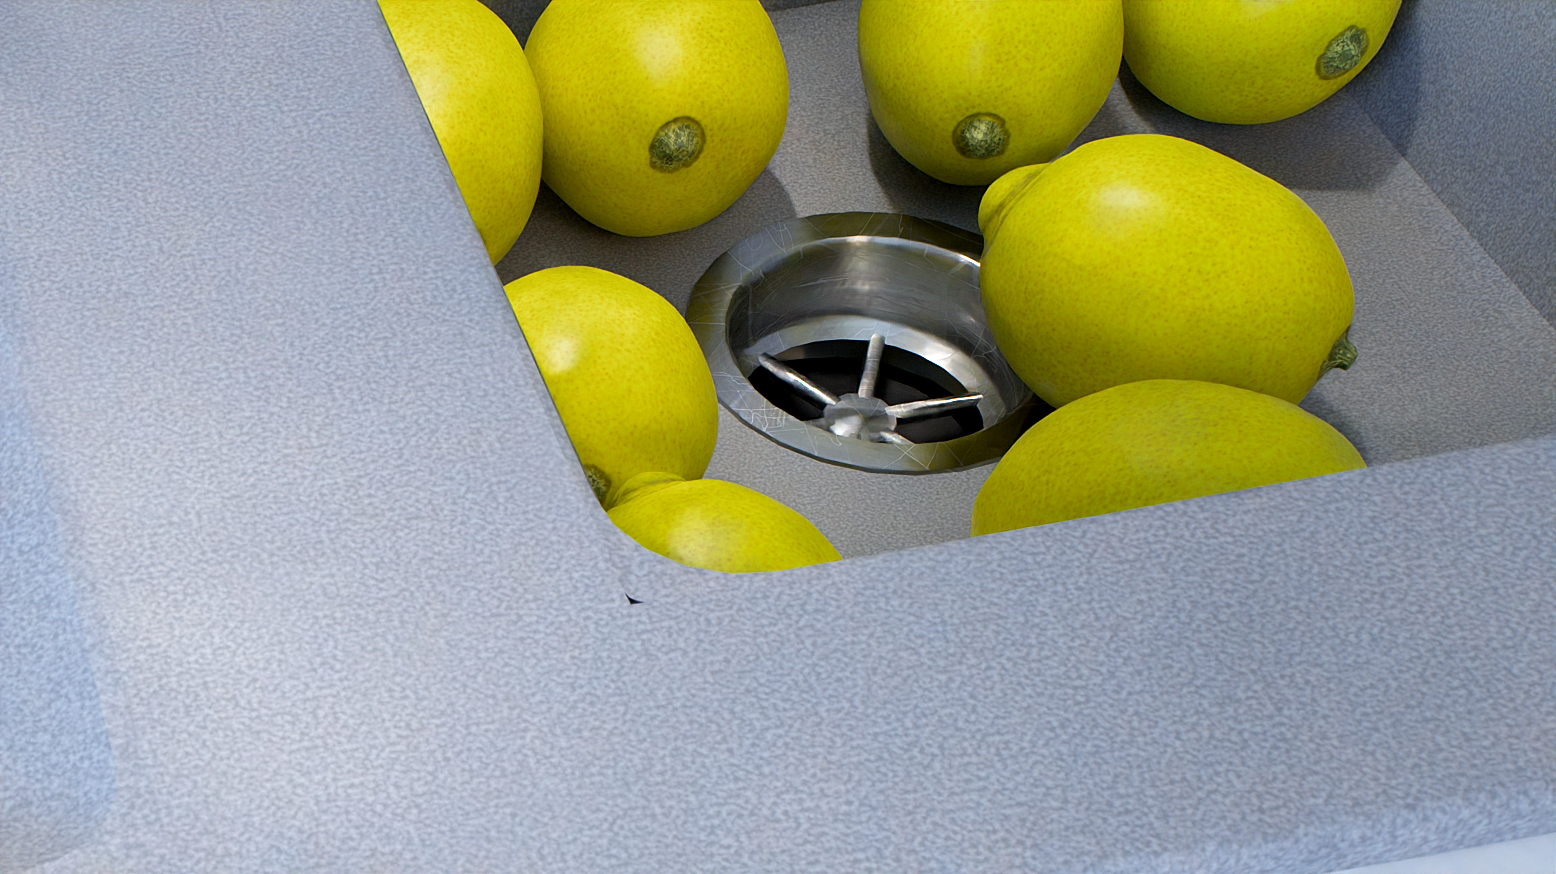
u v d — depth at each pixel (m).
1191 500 0.361
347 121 0.422
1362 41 0.678
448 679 0.340
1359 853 0.326
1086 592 0.349
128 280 0.395
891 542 0.623
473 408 0.375
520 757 0.331
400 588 0.351
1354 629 0.344
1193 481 0.532
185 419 0.374
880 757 0.330
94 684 0.341
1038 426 0.573
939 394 0.773
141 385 0.379
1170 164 0.598
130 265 0.398
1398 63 0.709
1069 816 0.323
